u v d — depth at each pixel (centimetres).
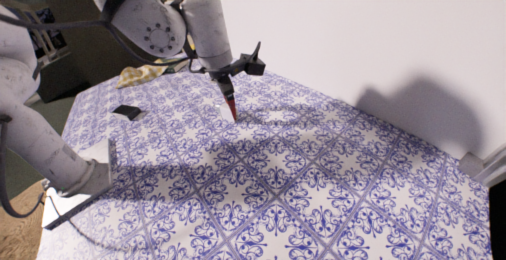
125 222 27.5
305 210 27.6
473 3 18.1
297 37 52.3
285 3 49.1
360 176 31.3
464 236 19.3
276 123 45.6
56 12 171.4
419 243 20.8
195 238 25.4
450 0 20.5
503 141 21.6
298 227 25.6
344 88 48.0
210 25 26.9
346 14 37.4
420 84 31.8
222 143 41.5
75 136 49.2
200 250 24.0
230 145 40.8
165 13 20.3
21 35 19.5
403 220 24.0
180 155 39.5
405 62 32.4
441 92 28.9
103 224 27.0
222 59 32.1
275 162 35.8
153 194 31.9
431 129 33.6
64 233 24.7
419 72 31.0
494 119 21.9
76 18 198.2
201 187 32.6
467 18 19.7
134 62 295.2
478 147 25.9
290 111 49.2
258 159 36.8
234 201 29.9
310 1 42.7
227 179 33.6
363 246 22.3
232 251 23.7
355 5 34.7
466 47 21.9
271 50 64.9
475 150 26.6
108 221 27.5
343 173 32.2
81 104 68.1
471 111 25.2
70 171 30.3
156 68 81.0
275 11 53.7
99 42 240.3
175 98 61.4
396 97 37.4
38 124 23.5
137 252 23.6
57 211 27.0
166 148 41.7
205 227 26.7
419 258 19.2
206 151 39.9
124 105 56.8
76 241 23.9
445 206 23.9
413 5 26.0
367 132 40.0
